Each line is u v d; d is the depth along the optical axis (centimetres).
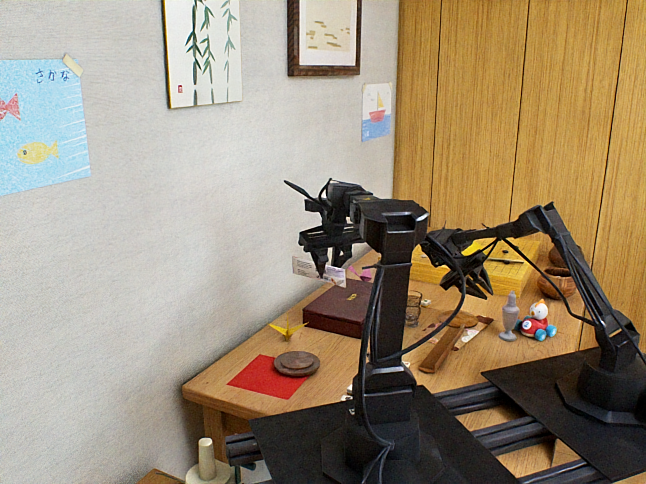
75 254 100.9
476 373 135.4
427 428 107.3
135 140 109.9
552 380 123.2
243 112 140.0
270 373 135.6
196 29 119.3
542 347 147.5
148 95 111.2
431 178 233.2
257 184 150.1
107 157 104.3
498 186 221.6
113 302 110.6
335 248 127.3
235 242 144.8
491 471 95.5
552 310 169.6
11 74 85.0
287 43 153.1
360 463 93.6
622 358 110.6
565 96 201.9
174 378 130.5
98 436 111.6
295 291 177.2
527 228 119.7
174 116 118.6
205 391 128.0
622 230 204.9
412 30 220.6
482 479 93.7
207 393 127.3
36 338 95.9
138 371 119.5
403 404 94.7
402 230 81.8
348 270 202.8
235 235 144.4
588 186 206.4
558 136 206.6
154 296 120.9
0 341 89.8
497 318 164.6
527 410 112.6
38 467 99.4
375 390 94.2
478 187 225.3
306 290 183.8
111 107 103.4
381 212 82.7
